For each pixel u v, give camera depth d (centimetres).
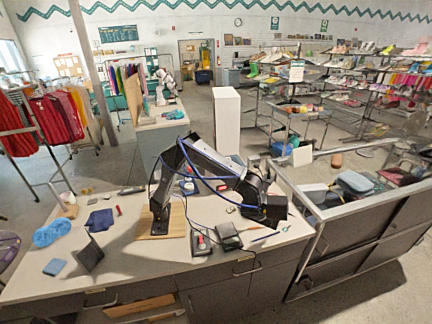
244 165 95.9
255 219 59.2
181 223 80.4
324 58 662.4
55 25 612.2
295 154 102.5
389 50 239.8
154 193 70.1
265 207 54.8
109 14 638.3
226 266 72.7
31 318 119.1
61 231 75.1
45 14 588.3
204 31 745.0
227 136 219.8
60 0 580.1
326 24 831.5
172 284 71.0
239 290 88.4
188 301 82.4
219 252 68.6
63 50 657.9
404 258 145.2
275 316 119.6
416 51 217.6
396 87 277.8
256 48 824.6
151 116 238.5
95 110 369.2
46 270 61.3
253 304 104.4
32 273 61.3
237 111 204.3
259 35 797.5
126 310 84.8
